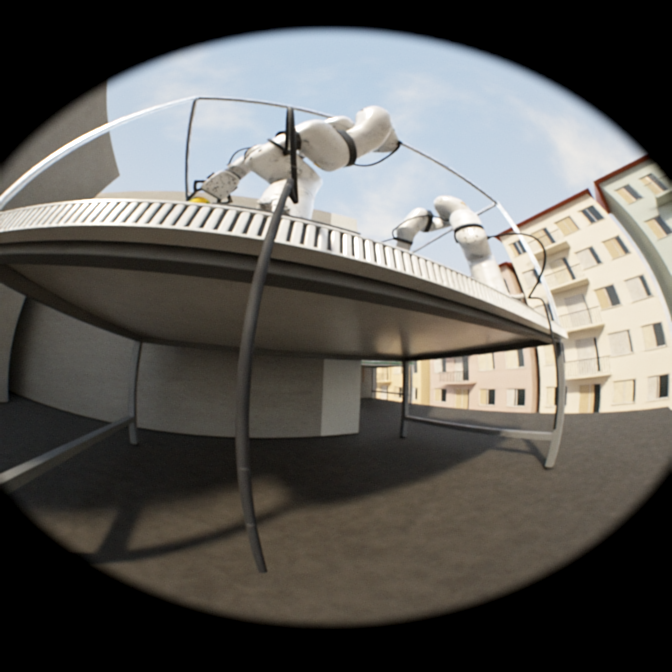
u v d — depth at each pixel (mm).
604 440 445
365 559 210
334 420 1506
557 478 360
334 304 393
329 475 774
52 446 338
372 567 175
